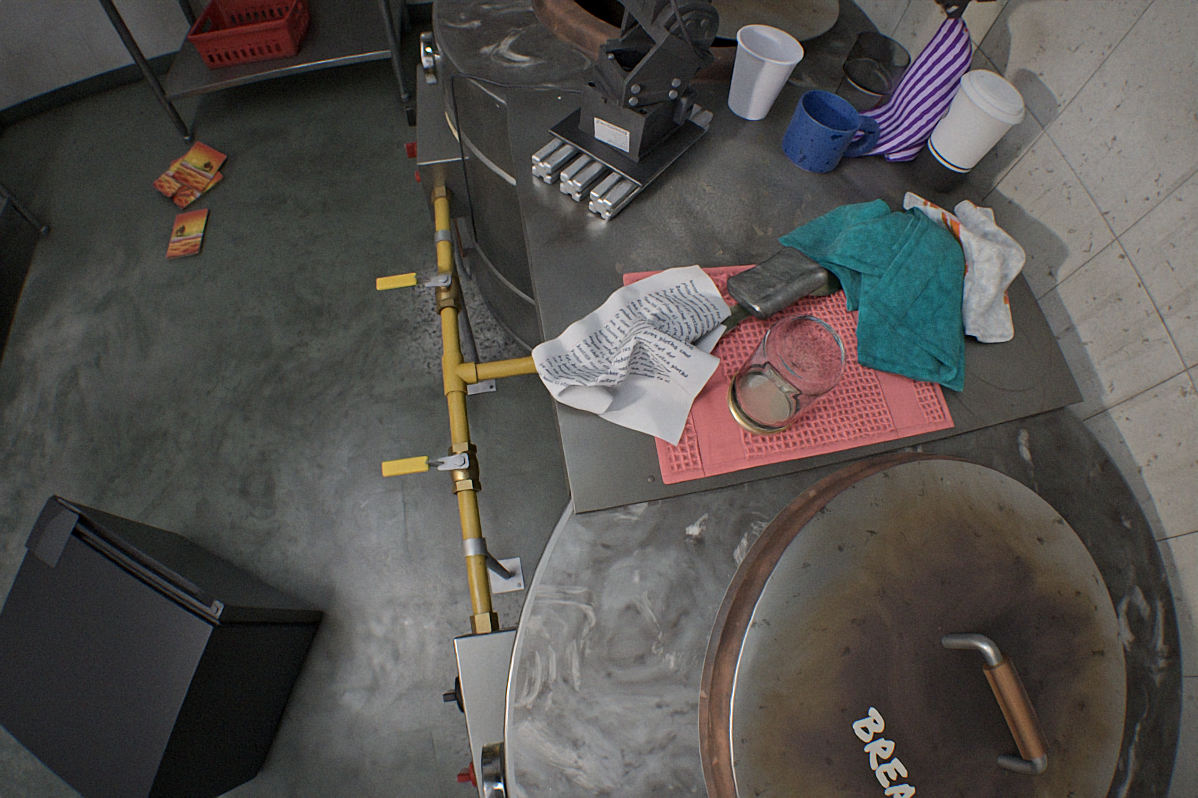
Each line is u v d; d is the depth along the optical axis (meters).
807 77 0.779
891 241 0.576
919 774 0.362
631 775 0.402
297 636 1.094
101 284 1.540
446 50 0.743
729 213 0.638
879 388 0.553
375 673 1.179
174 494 1.299
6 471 1.257
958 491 0.474
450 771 1.103
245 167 1.770
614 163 0.607
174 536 1.158
